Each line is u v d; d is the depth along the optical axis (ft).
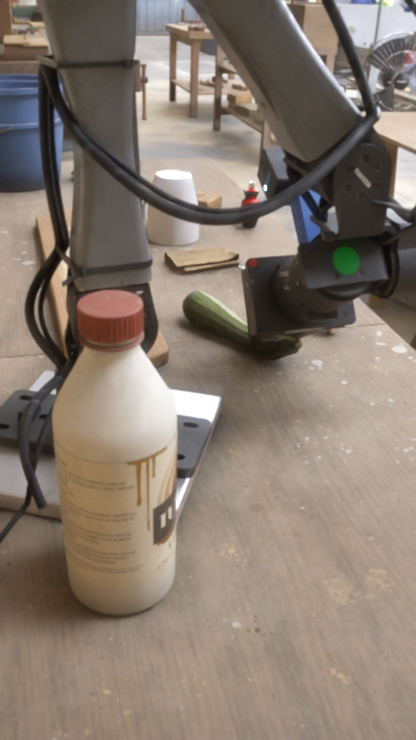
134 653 1.384
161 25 53.978
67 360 1.705
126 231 1.553
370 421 2.149
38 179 4.240
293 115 1.533
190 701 1.294
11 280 3.027
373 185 1.663
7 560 1.591
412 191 15.293
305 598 1.523
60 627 1.432
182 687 1.320
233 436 2.055
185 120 21.907
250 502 1.799
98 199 1.498
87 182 1.478
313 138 1.573
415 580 1.578
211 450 1.991
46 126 1.560
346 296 1.817
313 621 1.468
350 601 1.519
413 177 16.428
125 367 1.220
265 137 16.365
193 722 1.257
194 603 1.501
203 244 3.511
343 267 1.796
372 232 1.732
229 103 20.014
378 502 1.814
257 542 1.672
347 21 31.398
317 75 1.501
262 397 2.251
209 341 2.582
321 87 1.517
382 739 1.237
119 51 1.358
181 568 1.590
